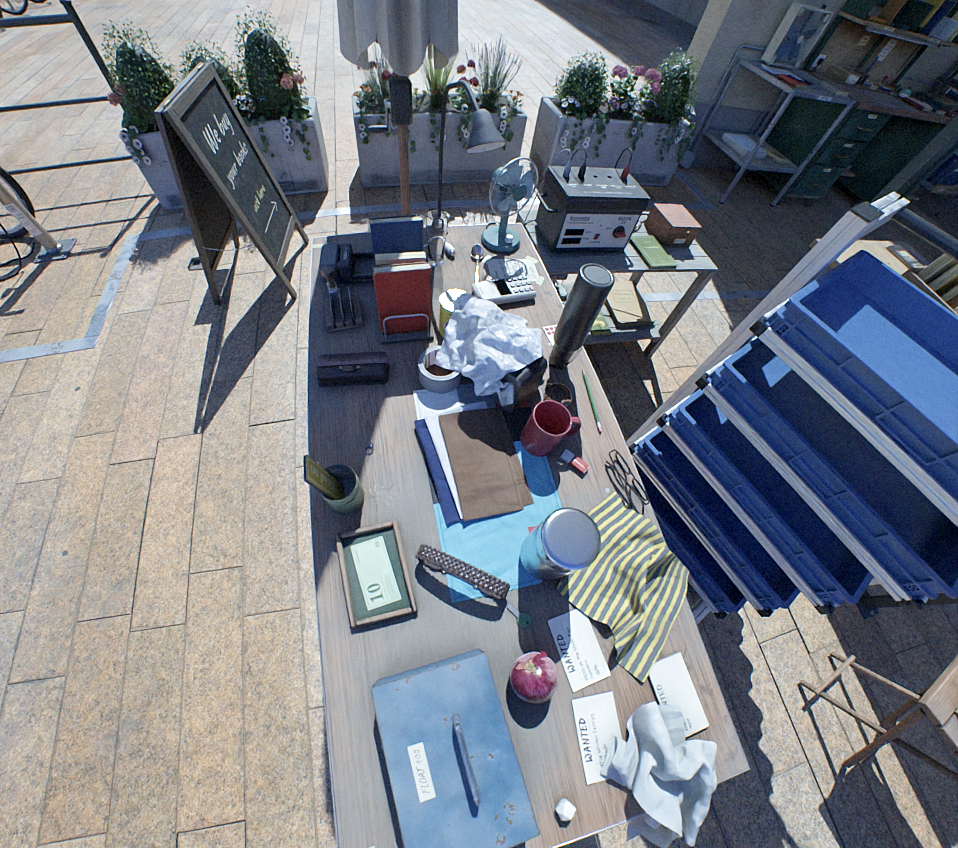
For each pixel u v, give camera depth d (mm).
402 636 612
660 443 1136
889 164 2866
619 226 1272
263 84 1907
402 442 783
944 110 2438
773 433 703
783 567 800
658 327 1821
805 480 683
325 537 680
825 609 743
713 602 1092
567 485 765
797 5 2100
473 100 684
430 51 1081
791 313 587
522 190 946
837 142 2507
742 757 548
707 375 792
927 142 2595
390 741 469
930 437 487
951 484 485
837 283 726
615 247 1362
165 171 2090
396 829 482
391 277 748
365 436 783
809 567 758
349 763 517
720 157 3165
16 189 1871
